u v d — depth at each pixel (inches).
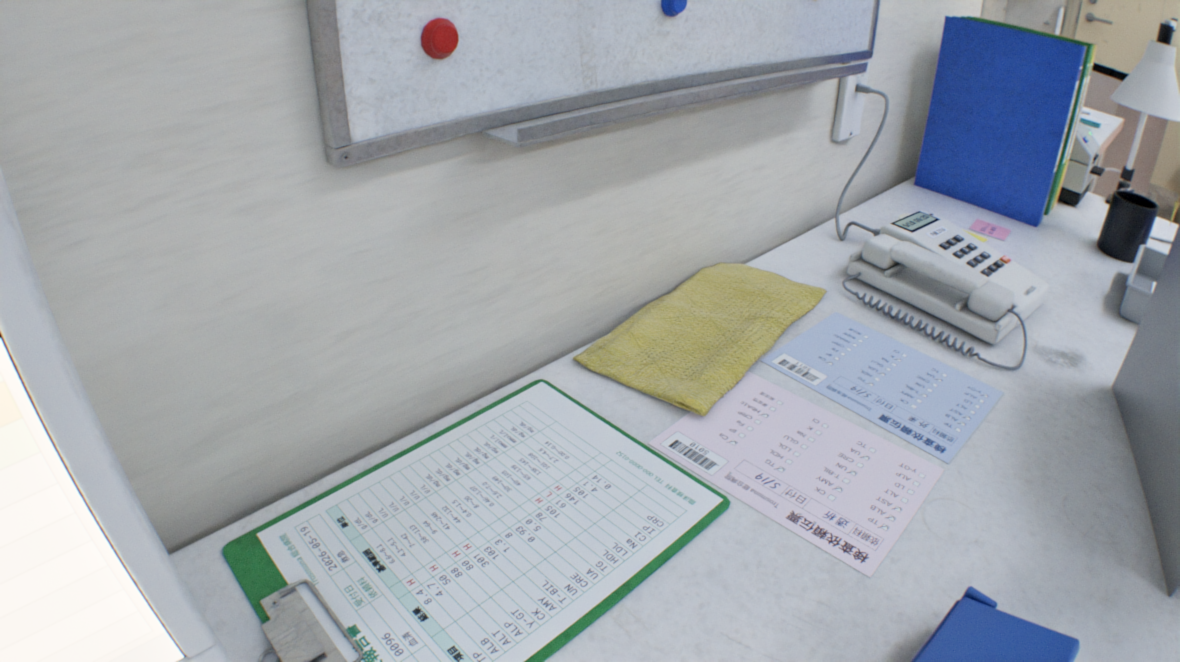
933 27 42.16
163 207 14.69
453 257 21.87
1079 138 41.44
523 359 26.20
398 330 21.43
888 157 44.22
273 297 17.83
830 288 31.55
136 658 9.04
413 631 15.65
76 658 8.21
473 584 17.00
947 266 28.81
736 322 28.18
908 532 18.60
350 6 15.53
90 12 11.72
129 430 15.97
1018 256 35.52
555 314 26.49
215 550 17.48
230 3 13.88
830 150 37.54
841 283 32.01
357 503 19.30
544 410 23.34
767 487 20.33
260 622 15.60
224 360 17.41
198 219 15.46
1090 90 95.45
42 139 12.02
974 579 16.94
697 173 29.37
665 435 22.44
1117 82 89.43
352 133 17.07
